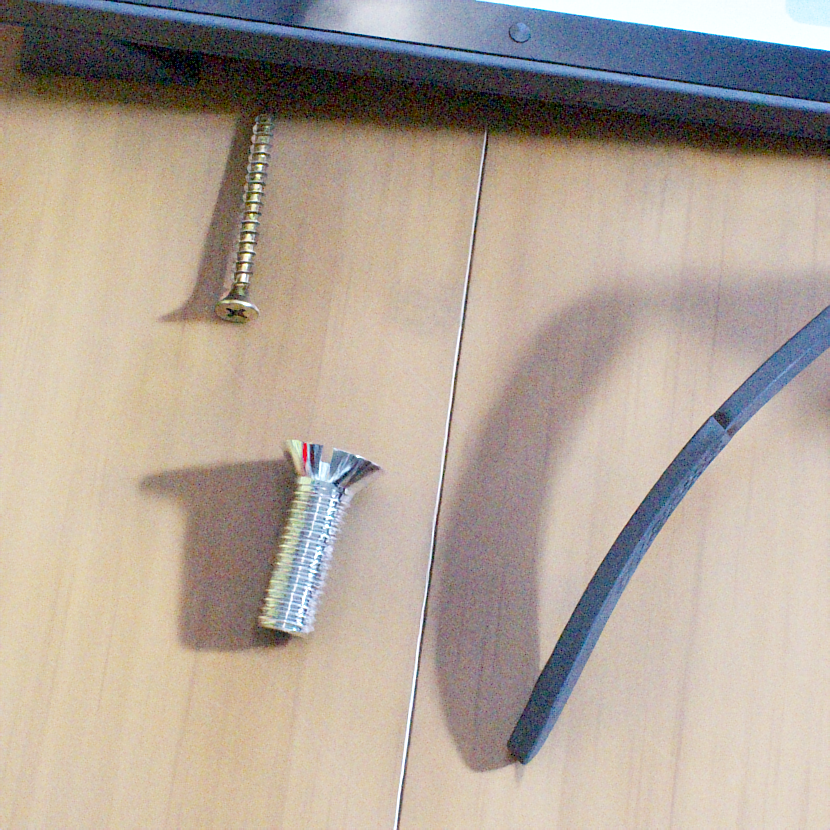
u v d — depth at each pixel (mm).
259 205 417
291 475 402
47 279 415
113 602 395
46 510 401
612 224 417
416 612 394
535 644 392
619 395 406
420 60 405
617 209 418
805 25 413
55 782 385
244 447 404
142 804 384
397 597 395
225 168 422
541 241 416
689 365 408
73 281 415
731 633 392
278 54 408
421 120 425
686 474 379
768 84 409
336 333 411
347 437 404
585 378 408
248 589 396
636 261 415
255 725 388
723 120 414
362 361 409
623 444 403
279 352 410
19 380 409
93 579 397
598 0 410
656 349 409
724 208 418
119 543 399
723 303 412
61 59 422
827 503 399
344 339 411
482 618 393
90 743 387
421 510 400
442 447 404
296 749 386
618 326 411
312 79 428
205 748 387
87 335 412
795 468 401
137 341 411
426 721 388
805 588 394
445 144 423
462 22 406
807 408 405
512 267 415
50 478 403
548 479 401
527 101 426
